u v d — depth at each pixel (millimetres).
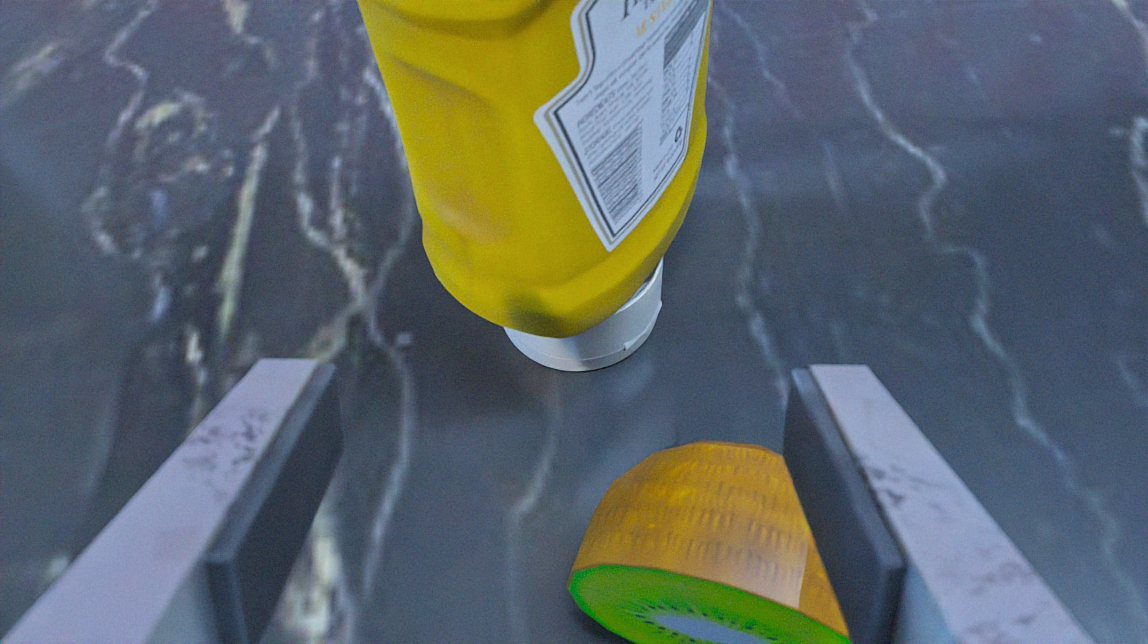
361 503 203
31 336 231
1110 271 232
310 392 90
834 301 229
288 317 232
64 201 257
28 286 240
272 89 280
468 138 143
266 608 75
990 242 238
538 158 139
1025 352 219
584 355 213
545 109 132
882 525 71
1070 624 60
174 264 243
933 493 74
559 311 173
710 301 231
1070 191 247
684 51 162
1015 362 218
